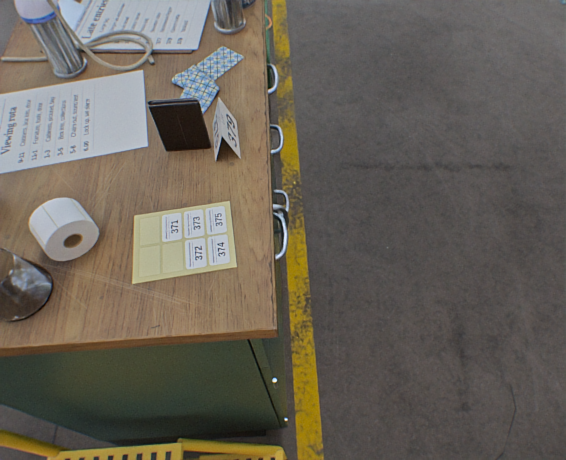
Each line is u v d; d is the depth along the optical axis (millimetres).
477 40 2340
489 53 2282
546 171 1872
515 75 2188
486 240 1708
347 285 1631
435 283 1622
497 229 1732
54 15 814
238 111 843
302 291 1624
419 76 2210
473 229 1736
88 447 1376
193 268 668
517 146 1949
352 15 2495
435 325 1540
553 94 2110
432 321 1547
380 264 1671
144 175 769
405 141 1988
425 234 1732
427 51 2308
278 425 1247
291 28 2453
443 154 1941
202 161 781
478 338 1510
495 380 1436
